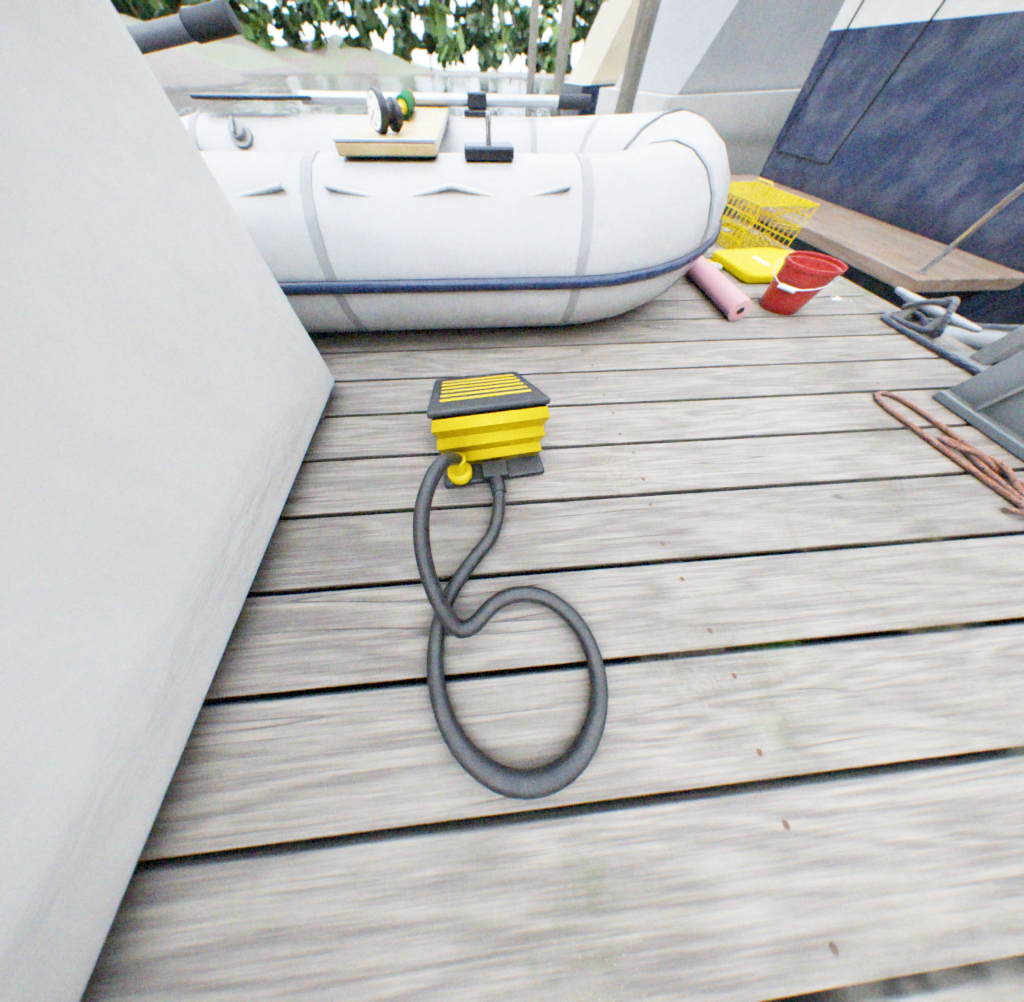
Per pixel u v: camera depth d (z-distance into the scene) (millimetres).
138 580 246
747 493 494
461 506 481
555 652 355
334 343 741
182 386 290
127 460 242
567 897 250
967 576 416
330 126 884
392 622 371
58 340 205
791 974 230
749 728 316
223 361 338
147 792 246
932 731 316
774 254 1074
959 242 1013
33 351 193
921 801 286
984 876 259
